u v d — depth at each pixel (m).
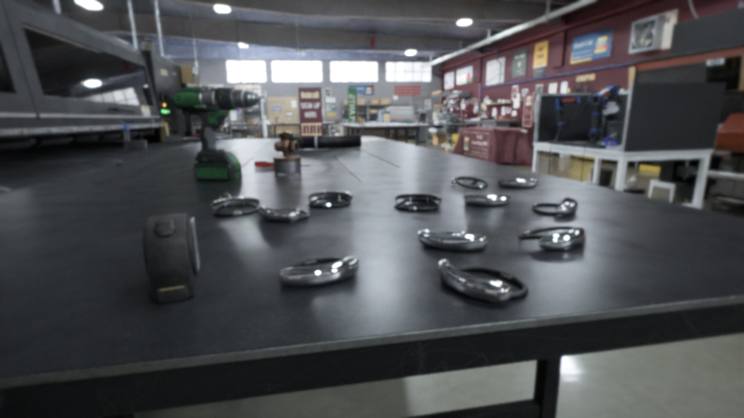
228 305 0.324
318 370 0.277
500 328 0.291
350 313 0.307
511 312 0.304
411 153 1.628
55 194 0.839
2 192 0.942
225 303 0.327
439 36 14.039
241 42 13.491
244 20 12.982
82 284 0.371
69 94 2.937
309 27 13.558
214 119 0.975
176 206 0.701
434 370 0.294
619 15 8.592
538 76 11.527
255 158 1.535
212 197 0.776
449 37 14.127
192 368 0.261
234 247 0.470
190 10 11.872
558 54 10.525
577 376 1.654
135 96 3.016
